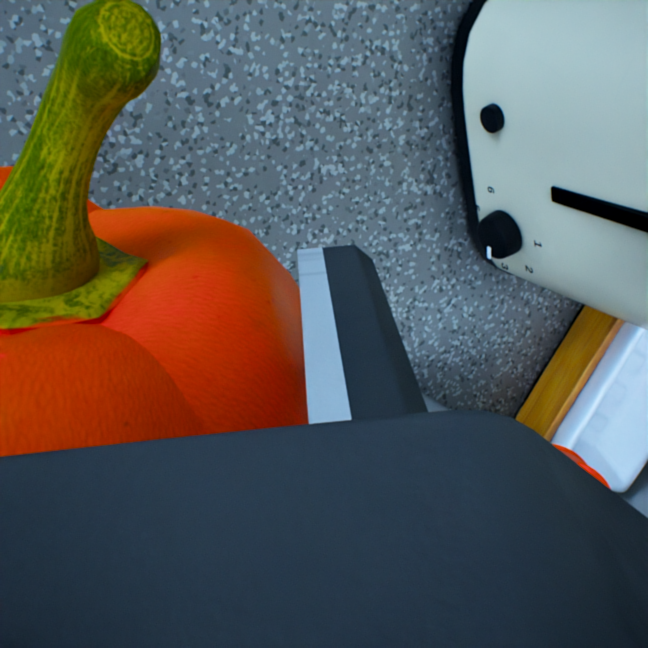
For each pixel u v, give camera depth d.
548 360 0.531
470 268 0.462
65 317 0.094
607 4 0.330
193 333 0.093
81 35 0.082
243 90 0.350
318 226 0.396
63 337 0.086
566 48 0.337
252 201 0.371
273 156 0.369
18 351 0.081
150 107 0.331
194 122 0.343
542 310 0.509
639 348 0.540
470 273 0.463
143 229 0.116
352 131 0.387
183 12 0.325
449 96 0.410
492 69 0.371
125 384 0.083
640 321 0.372
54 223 0.097
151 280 0.101
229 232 0.115
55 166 0.095
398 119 0.398
